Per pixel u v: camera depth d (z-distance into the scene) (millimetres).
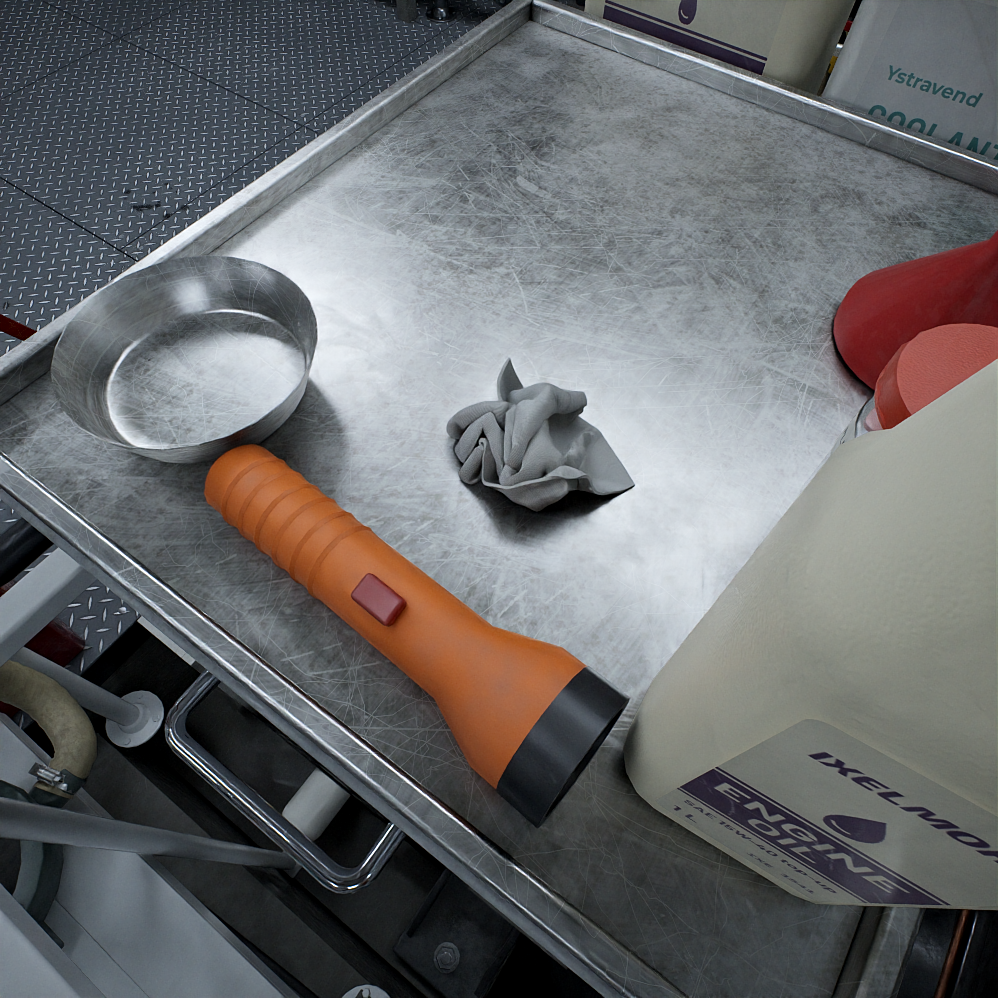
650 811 255
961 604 91
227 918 974
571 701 222
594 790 258
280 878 1131
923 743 108
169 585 284
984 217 431
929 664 100
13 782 724
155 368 341
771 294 393
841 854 170
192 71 1794
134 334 347
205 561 303
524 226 419
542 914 226
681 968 230
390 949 1134
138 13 1937
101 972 642
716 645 154
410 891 1176
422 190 435
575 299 388
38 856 621
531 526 314
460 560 305
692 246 412
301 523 272
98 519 312
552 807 244
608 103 487
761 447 339
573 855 247
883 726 111
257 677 263
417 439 338
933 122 469
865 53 462
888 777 123
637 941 234
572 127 472
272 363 344
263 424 301
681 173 448
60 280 1399
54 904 669
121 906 669
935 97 458
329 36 1892
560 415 334
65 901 670
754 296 392
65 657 986
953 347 246
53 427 338
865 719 113
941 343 247
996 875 131
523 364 363
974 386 96
